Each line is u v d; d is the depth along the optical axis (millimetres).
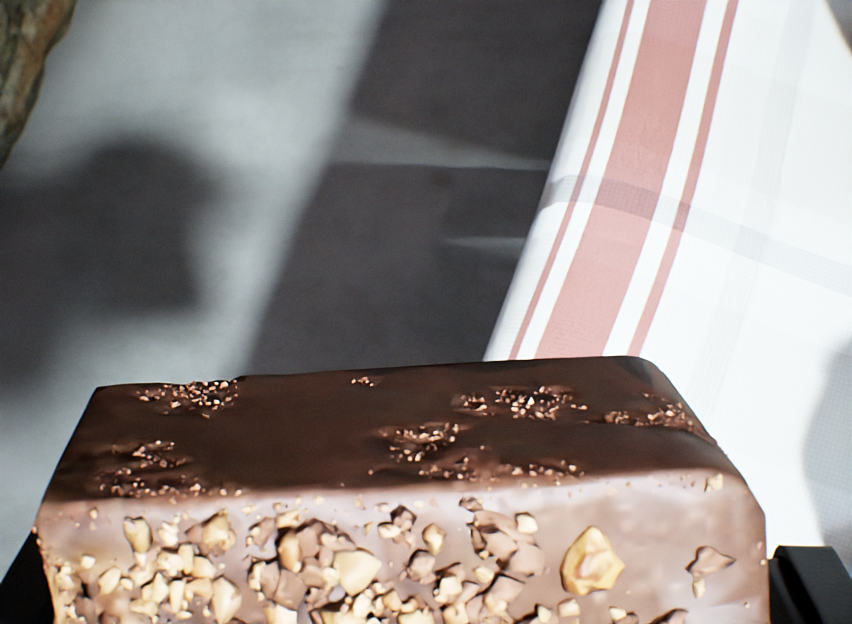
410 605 108
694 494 108
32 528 106
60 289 1255
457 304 1255
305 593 109
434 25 1352
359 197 1289
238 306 1252
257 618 109
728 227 465
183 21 1351
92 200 1285
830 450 441
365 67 1335
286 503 106
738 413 444
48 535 106
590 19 1357
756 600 112
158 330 1243
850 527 433
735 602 111
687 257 460
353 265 1266
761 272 461
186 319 1247
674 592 111
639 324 451
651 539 109
